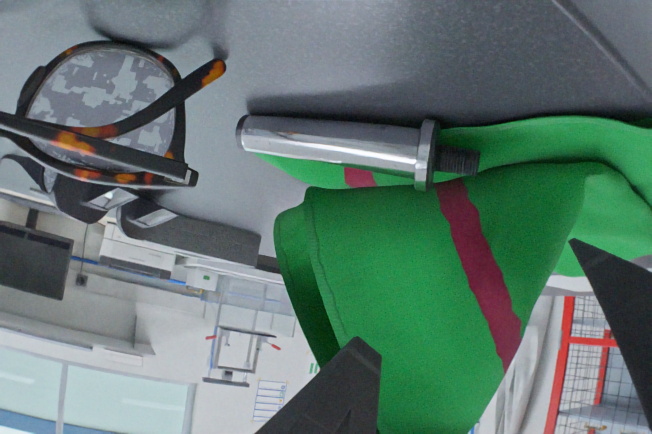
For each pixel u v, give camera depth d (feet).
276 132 0.506
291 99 0.488
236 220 1.369
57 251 6.446
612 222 0.505
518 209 0.434
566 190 0.407
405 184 0.544
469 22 0.298
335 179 0.557
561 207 0.410
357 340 0.335
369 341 0.506
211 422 8.027
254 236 1.609
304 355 9.144
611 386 5.307
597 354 5.751
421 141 0.437
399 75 0.398
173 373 7.814
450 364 0.485
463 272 0.457
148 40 0.393
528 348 6.650
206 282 6.600
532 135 0.434
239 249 1.574
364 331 0.508
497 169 0.498
